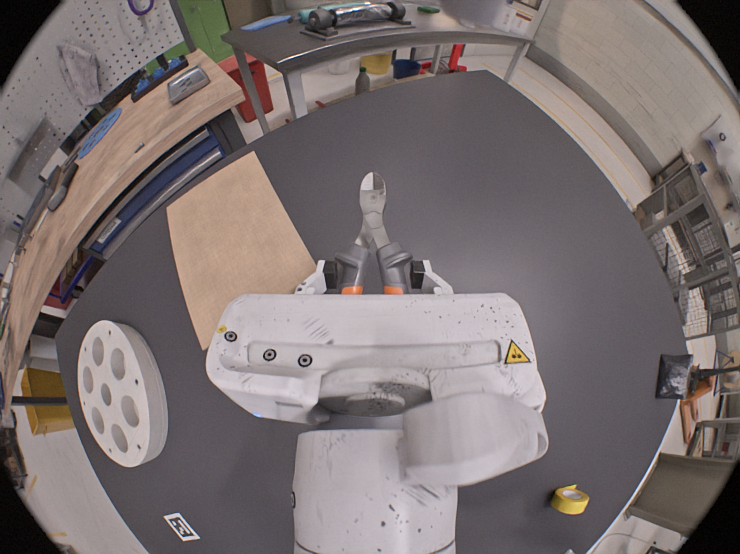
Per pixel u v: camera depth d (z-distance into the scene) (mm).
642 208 1237
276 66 404
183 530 175
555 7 1250
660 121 1140
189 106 375
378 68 1663
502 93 507
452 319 136
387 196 367
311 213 354
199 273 317
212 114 395
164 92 420
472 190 380
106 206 330
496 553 187
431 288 179
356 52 508
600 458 233
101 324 239
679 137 956
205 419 257
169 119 365
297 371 112
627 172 1695
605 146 1784
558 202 389
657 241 1035
